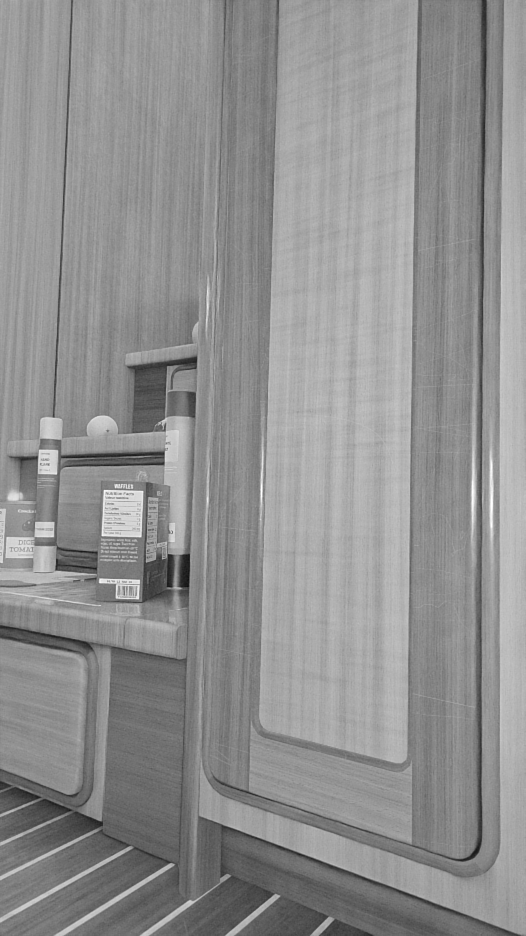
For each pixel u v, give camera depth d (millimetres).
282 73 596
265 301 583
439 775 468
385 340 520
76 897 590
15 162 1301
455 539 473
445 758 466
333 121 562
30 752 757
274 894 602
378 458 516
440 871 474
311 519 545
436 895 474
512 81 487
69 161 1409
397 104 530
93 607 728
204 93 1783
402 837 479
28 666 771
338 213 553
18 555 1063
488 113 488
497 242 479
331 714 522
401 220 520
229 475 590
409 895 535
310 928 555
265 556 568
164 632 634
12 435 1283
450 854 460
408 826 477
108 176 1497
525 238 473
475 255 481
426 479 488
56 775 730
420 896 480
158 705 671
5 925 550
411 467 496
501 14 492
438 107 505
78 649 733
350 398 534
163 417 1489
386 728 496
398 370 512
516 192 479
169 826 651
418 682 481
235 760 564
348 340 539
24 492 1282
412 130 521
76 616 704
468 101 493
